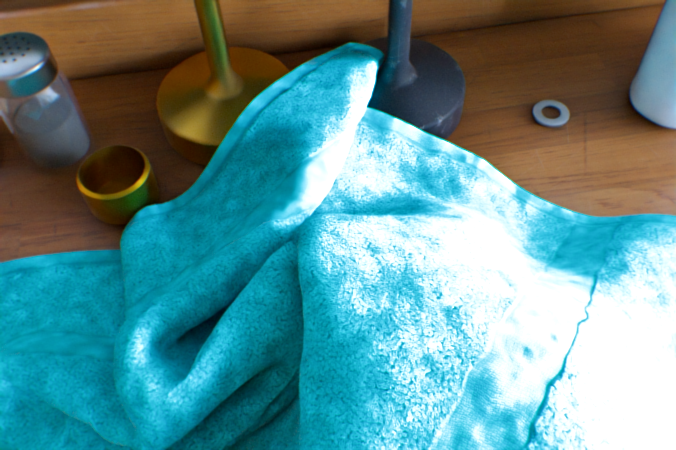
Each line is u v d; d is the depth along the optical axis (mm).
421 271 300
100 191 445
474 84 497
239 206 410
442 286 295
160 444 304
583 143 463
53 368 341
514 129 471
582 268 374
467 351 273
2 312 392
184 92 457
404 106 447
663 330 349
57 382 337
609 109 481
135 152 431
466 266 311
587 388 272
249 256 359
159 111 452
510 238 394
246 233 374
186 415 296
